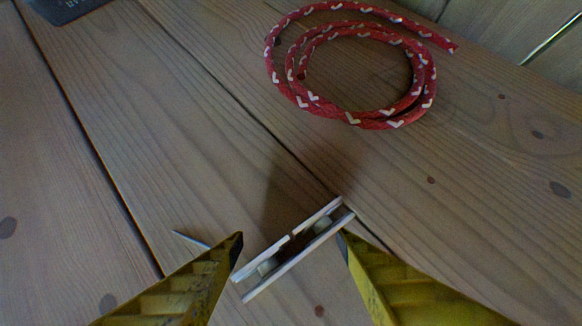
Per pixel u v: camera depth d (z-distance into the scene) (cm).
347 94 25.0
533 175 20.2
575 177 20.1
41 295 16.3
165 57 28.3
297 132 22.7
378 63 27.3
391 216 18.7
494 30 27.2
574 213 18.6
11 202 19.6
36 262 17.3
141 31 30.9
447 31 30.1
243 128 23.0
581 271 16.6
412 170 20.6
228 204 19.3
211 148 22.0
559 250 17.3
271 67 25.6
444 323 7.6
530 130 22.5
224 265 11.8
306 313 15.6
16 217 19.0
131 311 8.6
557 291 16.1
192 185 20.2
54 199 19.7
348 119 21.4
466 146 21.7
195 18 32.1
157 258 17.4
